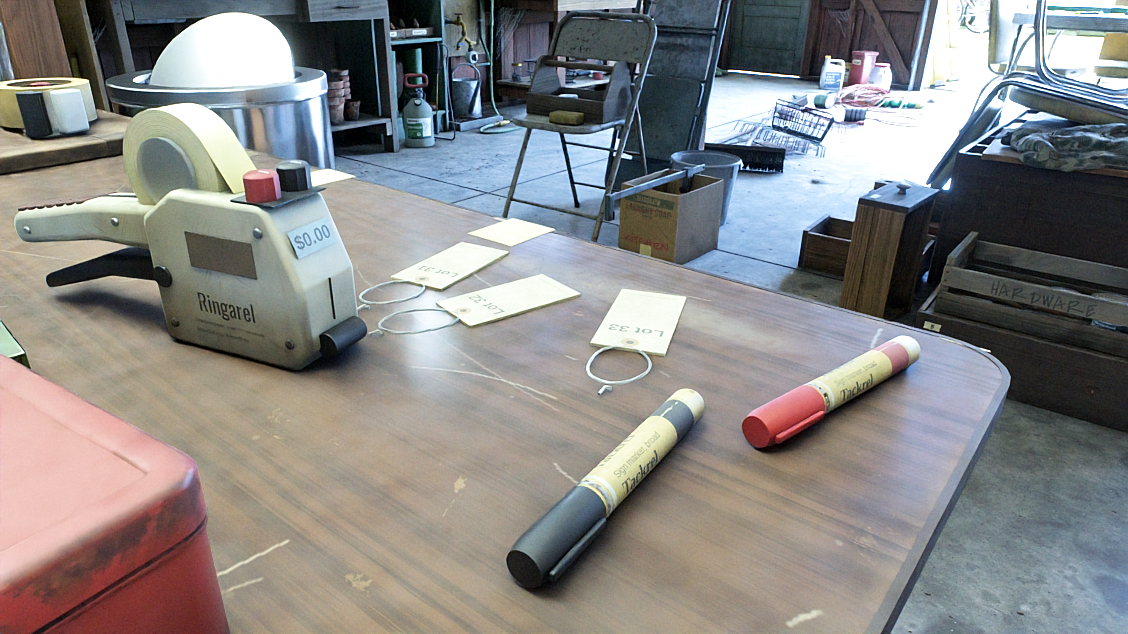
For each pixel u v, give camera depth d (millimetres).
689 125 3173
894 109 5787
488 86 5565
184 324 428
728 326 467
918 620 1204
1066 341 1762
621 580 271
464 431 357
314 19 3546
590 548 286
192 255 402
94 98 3001
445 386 396
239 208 376
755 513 306
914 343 415
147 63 3705
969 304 1867
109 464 217
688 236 2625
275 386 393
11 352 360
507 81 5451
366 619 254
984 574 1299
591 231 2977
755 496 316
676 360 426
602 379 405
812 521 302
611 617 256
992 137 2584
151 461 217
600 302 499
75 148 822
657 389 396
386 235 617
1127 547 1366
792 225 3084
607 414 373
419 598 262
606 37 2777
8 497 203
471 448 345
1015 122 2911
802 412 351
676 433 338
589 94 2865
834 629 252
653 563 279
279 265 379
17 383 256
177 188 404
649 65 3326
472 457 338
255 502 308
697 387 398
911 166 4067
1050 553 1349
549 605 260
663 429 332
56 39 1416
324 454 339
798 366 421
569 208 3260
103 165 817
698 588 268
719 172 2909
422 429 358
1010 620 1207
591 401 384
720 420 369
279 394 386
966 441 356
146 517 201
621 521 300
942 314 1913
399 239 608
